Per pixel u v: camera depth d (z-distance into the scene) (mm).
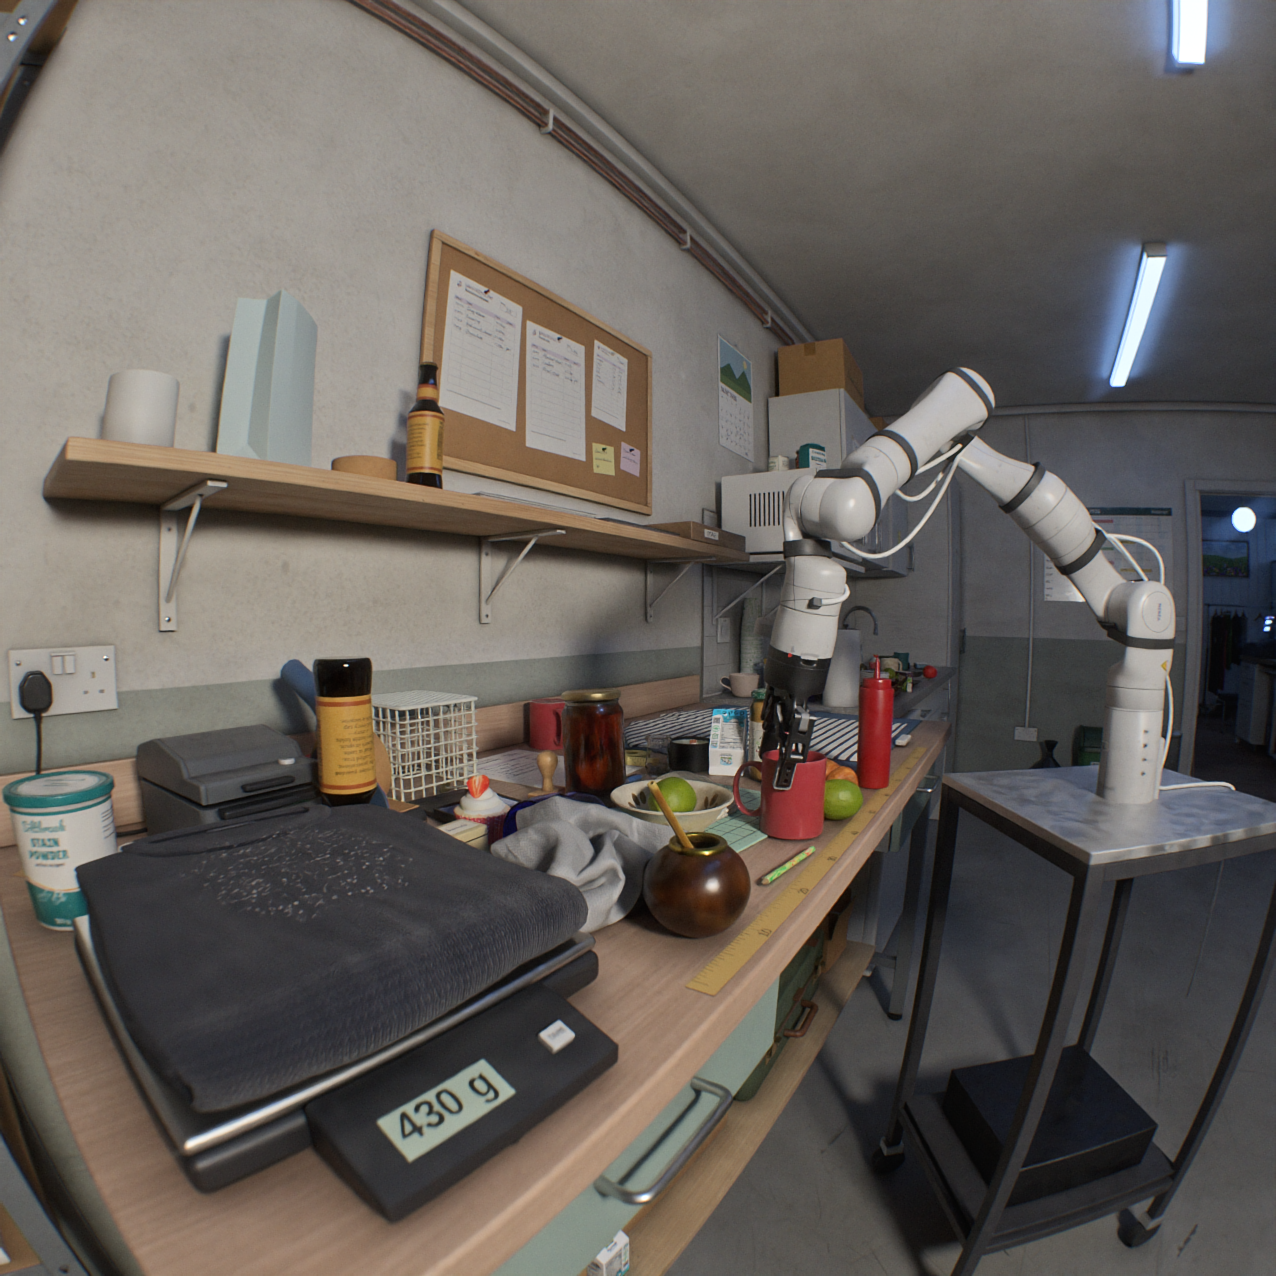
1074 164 1332
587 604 1557
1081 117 1124
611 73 1243
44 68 396
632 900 550
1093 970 1723
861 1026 1621
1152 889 2234
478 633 1263
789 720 722
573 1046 330
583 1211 328
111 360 644
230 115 689
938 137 1373
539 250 1329
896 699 2001
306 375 779
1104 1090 843
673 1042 370
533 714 1289
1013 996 1666
